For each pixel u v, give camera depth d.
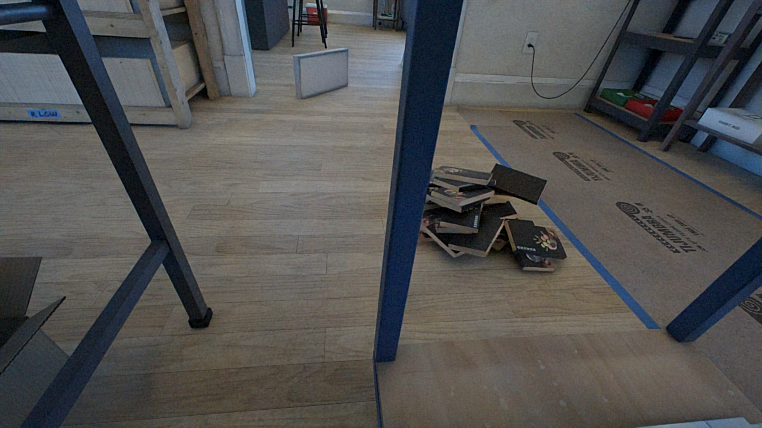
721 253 1.040
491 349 0.485
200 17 1.704
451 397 0.424
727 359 0.724
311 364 0.648
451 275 0.876
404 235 0.309
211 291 0.777
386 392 0.424
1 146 1.280
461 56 1.998
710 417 0.427
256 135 1.538
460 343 0.490
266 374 0.625
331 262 0.884
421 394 0.425
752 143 1.392
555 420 0.410
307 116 1.795
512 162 1.491
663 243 1.062
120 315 0.433
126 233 0.921
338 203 1.120
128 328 0.684
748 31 1.388
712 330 0.786
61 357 0.577
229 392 0.594
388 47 3.927
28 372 0.515
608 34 2.009
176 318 0.711
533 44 1.993
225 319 0.717
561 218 1.140
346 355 0.668
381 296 0.379
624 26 1.937
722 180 1.492
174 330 0.687
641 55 2.111
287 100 1.999
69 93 1.401
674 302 0.852
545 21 1.926
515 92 2.162
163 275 0.807
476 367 0.461
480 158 1.503
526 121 1.990
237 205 1.069
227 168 1.263
